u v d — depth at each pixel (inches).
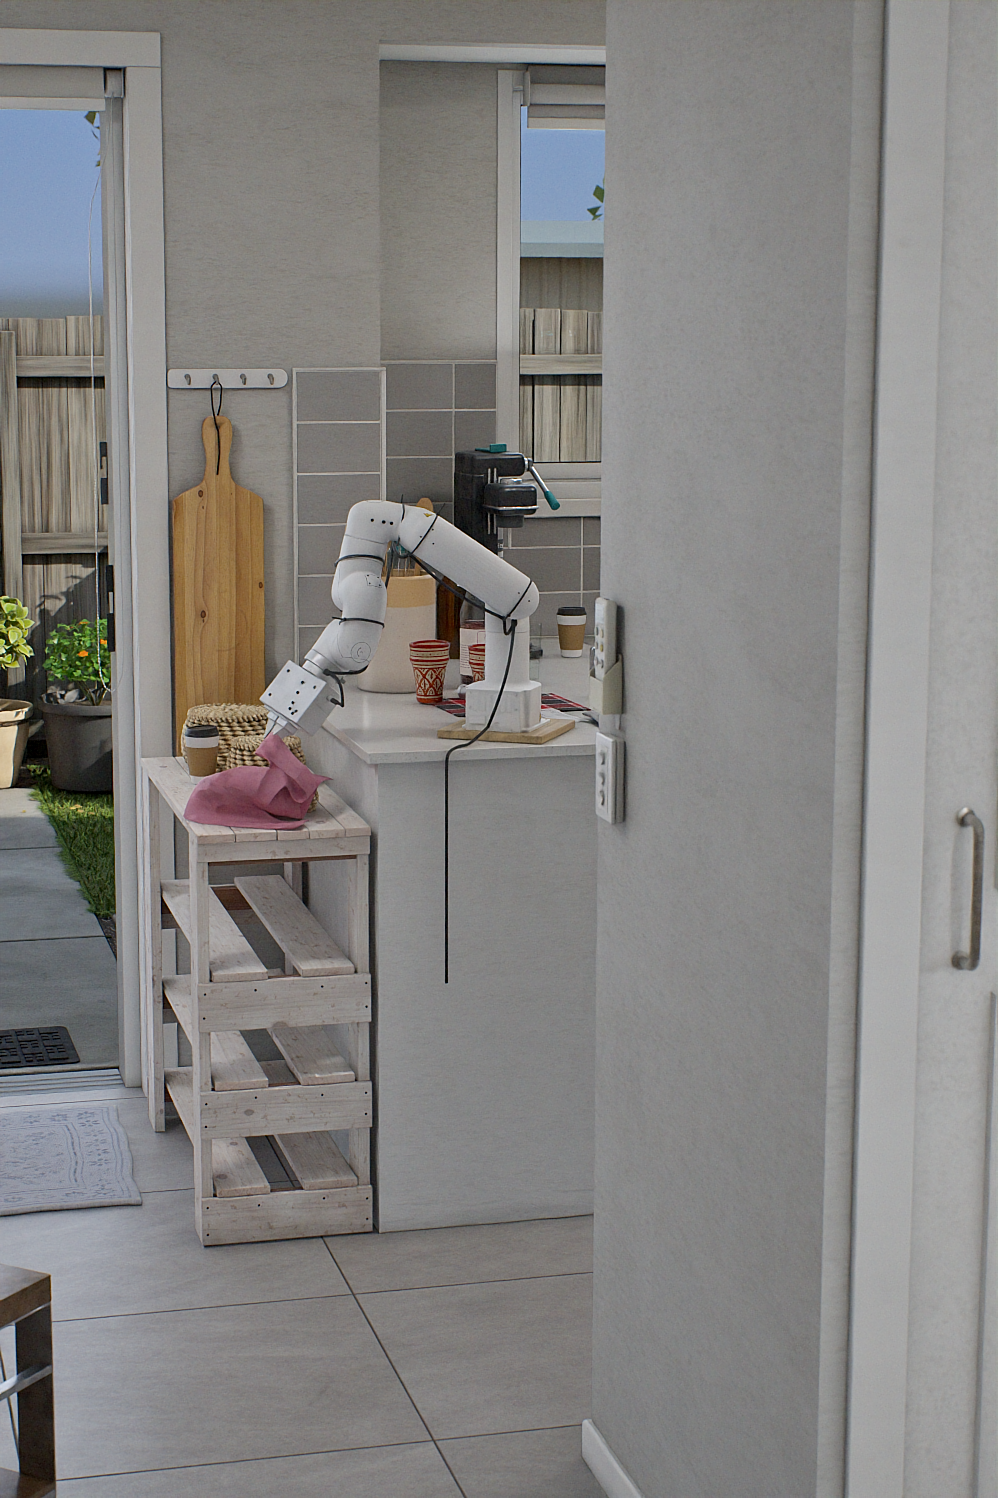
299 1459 153.65
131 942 222.39
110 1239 188.81
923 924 115.23
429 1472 152.04
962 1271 118.54
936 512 112.21
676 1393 137.64
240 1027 185.21
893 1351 117.66
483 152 234.92
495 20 214.35
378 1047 187.98
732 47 121.60
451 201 234.93
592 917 190.30
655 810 137.23
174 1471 152.03
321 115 212.12
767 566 119.81
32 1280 133.64
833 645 112.46
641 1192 142.21
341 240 214.16
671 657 133.69
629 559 139.87
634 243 136.92
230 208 211.53
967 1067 116.92
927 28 107.98
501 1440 156.28
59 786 355.61
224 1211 187.14
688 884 132.48
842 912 114.04
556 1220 193.01
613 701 141.82
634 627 139.49
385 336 235.44
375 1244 188.04
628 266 138.06
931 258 109.66
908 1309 118.17
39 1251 186.42
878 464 110.57
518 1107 191.29
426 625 210.04
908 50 107.93
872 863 113.50
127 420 215.18
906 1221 116.75
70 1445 155.37
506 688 189.17
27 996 252.87
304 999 186.04
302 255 213.58
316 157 212.57
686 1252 135.10
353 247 214.50
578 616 229.69
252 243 212.42
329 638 187.15
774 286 117.57
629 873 142.06
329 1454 154.32
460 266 236.09
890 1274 116.99
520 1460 153.63
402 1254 186.13
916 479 111.10
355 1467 152.64
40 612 377.59
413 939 187.20
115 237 212.55
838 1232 116.53
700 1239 132.84
